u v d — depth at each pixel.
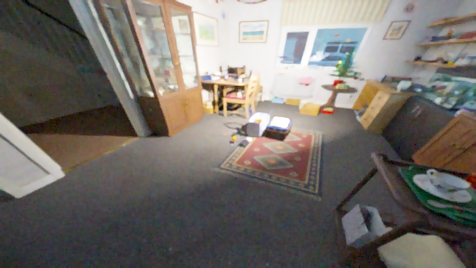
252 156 1.800
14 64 2.221
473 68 1.542
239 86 3.366
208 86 3.258
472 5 1.981
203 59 2.861
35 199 1.259
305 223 1.103
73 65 2.770
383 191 1.366
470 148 1.071
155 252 0.935
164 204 1.229
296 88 3.505
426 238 0.891
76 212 1.161
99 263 0.884
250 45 3.374
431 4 2.252
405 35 2.521
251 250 0.949
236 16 3.140
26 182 1.292
